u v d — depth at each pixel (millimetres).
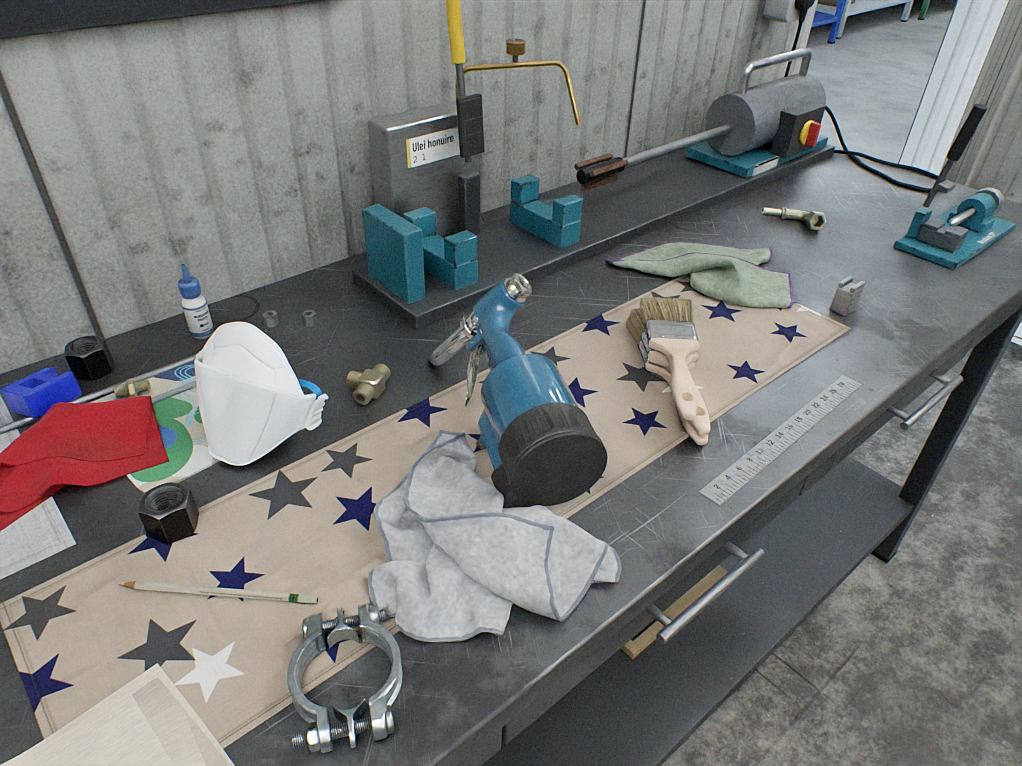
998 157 2829
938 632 1640
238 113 917
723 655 1356
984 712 1494
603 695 1288
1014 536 1870
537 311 1000
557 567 639
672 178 1334
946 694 1523
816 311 1020
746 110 1305
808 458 783
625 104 1382
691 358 874
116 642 588
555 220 1087
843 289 998
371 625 579
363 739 533
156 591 627
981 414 2258
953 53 2506
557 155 1329
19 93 760
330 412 821
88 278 895
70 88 787
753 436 808
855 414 843
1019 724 1476
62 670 568
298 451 770
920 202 1328
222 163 935
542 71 1209
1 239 814
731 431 814
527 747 1213
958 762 1412
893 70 5448
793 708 1490
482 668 580
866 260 1144
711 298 1038
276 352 715
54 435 744
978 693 1527
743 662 1346
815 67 5456
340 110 1006
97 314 924
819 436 811
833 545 1571
